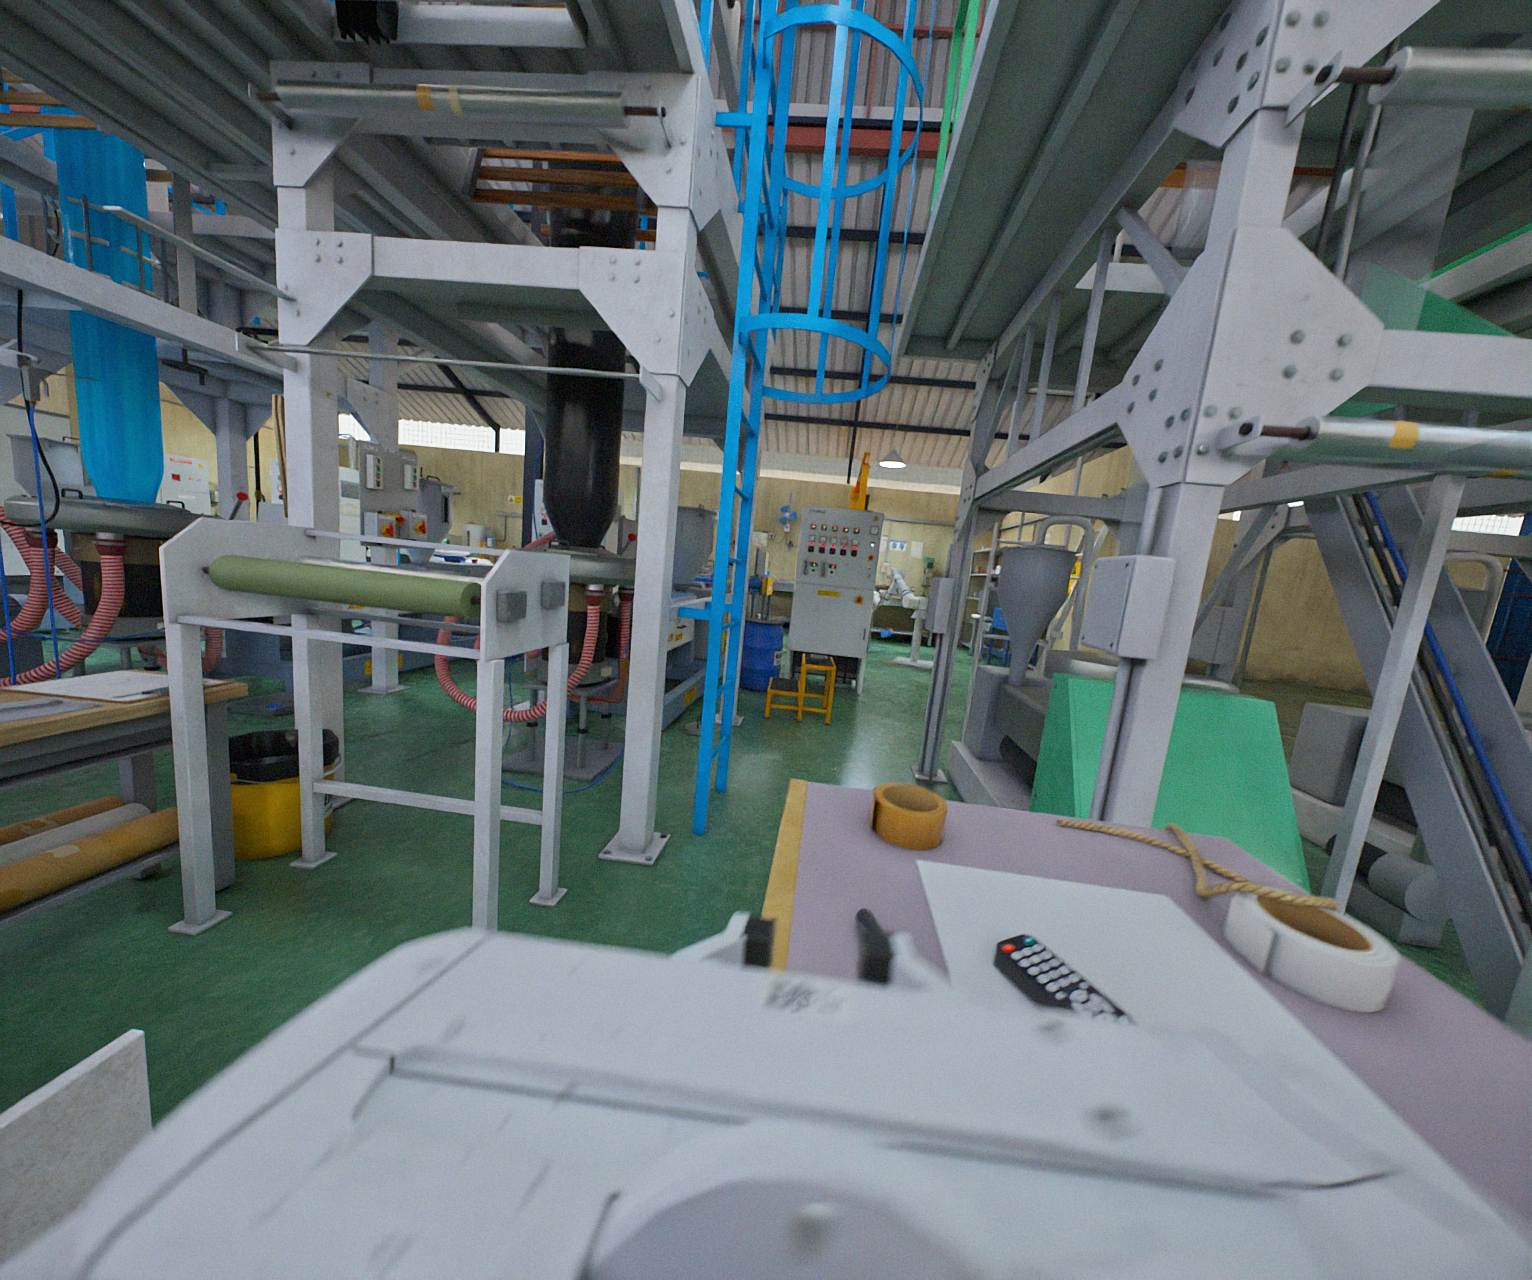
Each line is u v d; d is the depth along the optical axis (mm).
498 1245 58
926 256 1795
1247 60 896
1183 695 1484
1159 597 946
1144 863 657
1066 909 540
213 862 1401
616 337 2256
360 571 1179
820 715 3854
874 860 598
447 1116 76
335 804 1914
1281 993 452
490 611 1119
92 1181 354
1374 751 1436
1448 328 1143
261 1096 74
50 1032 1009
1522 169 1271
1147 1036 106
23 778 1075
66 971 1142
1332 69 778
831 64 4901
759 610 9736
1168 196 4973
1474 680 1529
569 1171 67
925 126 4742
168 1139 67
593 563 2191
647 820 1802
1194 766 1416
